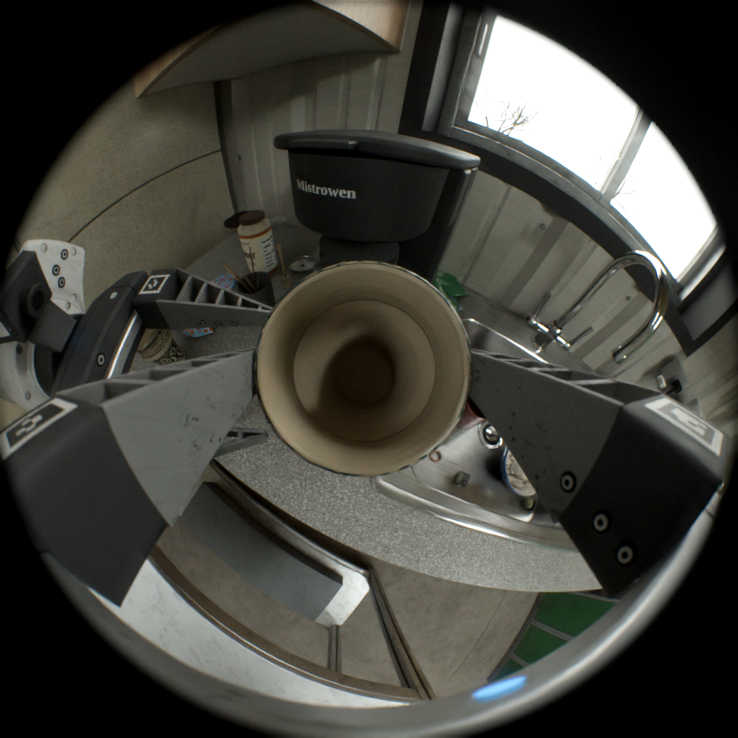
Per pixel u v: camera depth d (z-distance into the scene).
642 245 0.221
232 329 0.390
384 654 0.566
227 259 0.500
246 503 0.838
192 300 0.116
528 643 0.426
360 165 0.116
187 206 0.401
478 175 0.299
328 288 0.084
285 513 0.965
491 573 0.227
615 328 0.345
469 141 0.302
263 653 0.124
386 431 0.109
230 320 0.119
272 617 0.638
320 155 0.112
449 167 0.121
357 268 0.077
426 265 0.322
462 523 0.268
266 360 0.077
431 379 0.110
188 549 0.736
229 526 0.694
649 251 0.213
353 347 0.164
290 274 0.480
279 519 0.852
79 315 0.058
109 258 0.260
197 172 0.352
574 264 0.324
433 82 0.164
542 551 0.239
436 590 0.809
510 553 0.243
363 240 0.180
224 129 0.328
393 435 0.099
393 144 0.100
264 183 0.495
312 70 0.179
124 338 0.082
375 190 0.135
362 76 0.181
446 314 0.077
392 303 0.098
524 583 0.210
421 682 0.132
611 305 0.317
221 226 0.563
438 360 0.095
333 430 0.108
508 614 0.673
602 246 0.246
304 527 0.943
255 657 0.111
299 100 0.255
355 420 0.120
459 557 0.244
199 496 0.727
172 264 0.469
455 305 0.446
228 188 0.488
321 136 0.104
